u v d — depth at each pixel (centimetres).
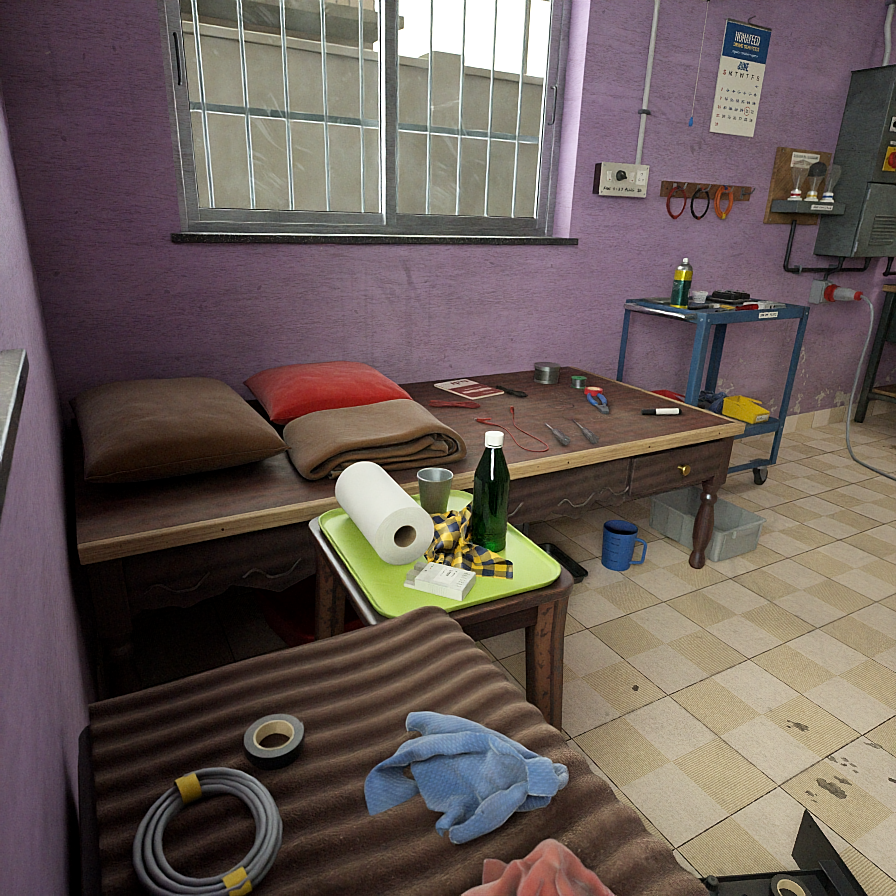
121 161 172.2
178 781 62.7
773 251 310.2
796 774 139.0
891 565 225.8
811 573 218.9
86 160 168.4
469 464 161.3
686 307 245.8
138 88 168.9
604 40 230.5
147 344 189.4
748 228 296.8
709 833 125.0
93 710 73.3
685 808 130.1
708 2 241.2
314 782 65.3
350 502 120.9
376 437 151.2
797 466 314.5
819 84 289.7
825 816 129.4
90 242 174.5
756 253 304.8
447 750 64.8
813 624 191.2
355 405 181.6
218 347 199.4
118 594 124.3
